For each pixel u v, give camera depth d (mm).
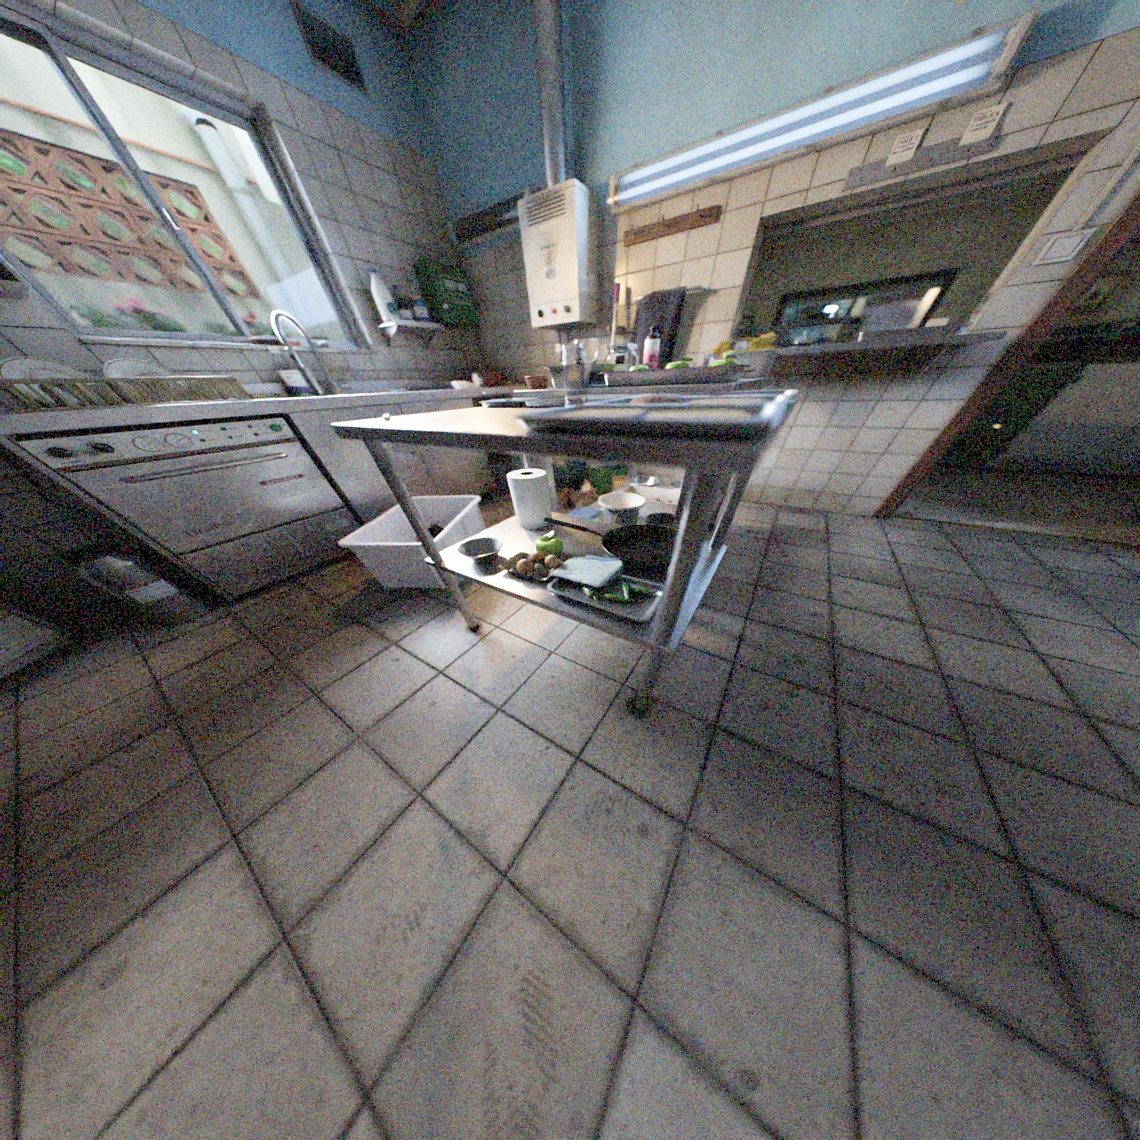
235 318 1378
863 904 491
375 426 492
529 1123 356
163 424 1100
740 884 515
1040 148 926
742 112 1121
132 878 554
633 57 1160
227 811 637
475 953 464
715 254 1386
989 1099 357
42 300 1033
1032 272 1045
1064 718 730
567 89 1290
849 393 1463
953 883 506
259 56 1149
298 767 707
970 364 1233
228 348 1336
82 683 946
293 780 683
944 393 1316
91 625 1192
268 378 1480
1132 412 1940
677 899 504
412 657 981
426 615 1160
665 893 510
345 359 1691
